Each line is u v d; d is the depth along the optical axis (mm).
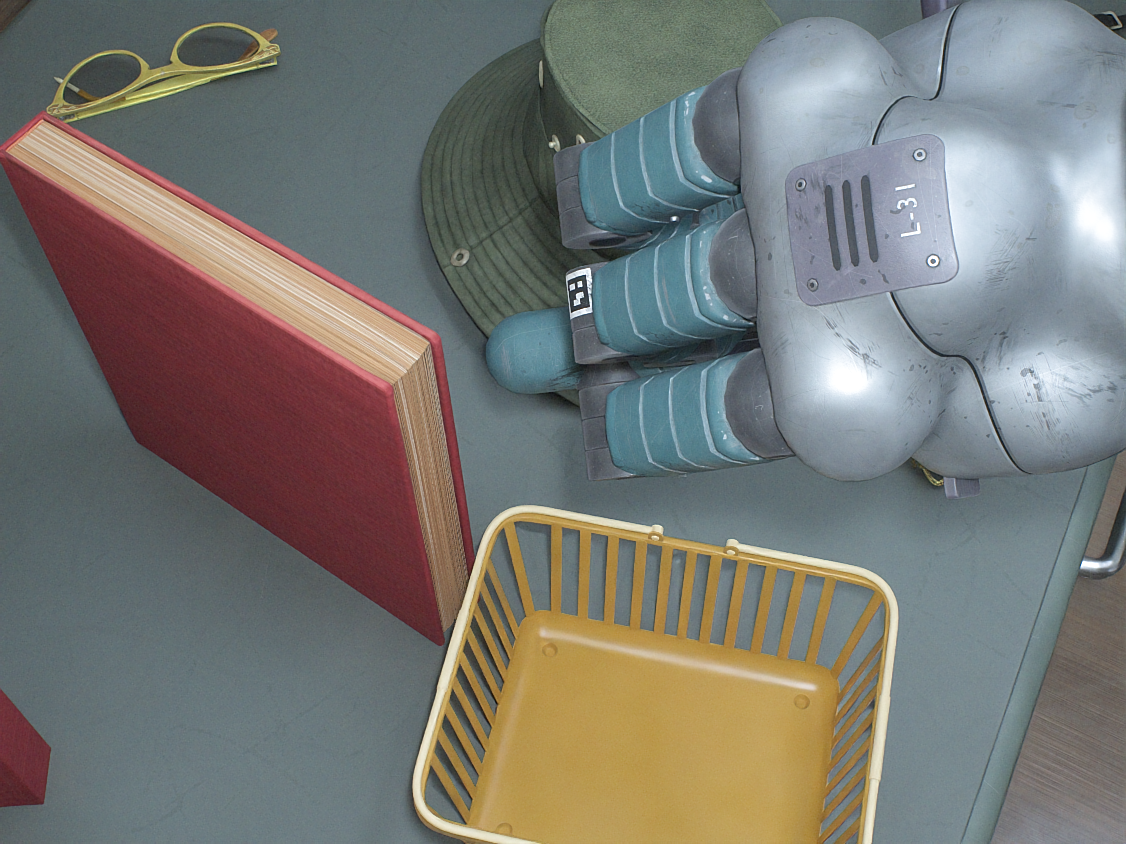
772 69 377
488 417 754
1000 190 347
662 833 637
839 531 715
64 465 744
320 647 689
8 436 754
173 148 855
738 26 724
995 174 348
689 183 415
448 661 594
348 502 619
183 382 637
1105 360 371
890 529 715
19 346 783
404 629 693
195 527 724
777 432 389
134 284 587
